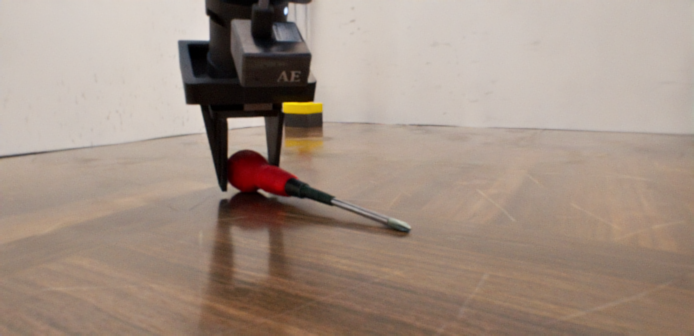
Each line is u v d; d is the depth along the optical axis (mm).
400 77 1056
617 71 845
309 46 1139
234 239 278
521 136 800
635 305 194
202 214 333
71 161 573
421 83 1046
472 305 194
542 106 923
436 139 773
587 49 864
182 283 218
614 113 858
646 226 299
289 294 205
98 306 197
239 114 351
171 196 388
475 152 622
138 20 780
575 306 193
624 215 323
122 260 248
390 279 219
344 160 566
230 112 347
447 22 997
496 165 522
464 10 967
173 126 865
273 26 282
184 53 352
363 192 396
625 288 210
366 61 1109
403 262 240
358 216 323
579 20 865
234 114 350
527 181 436
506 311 189
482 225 302
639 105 837
